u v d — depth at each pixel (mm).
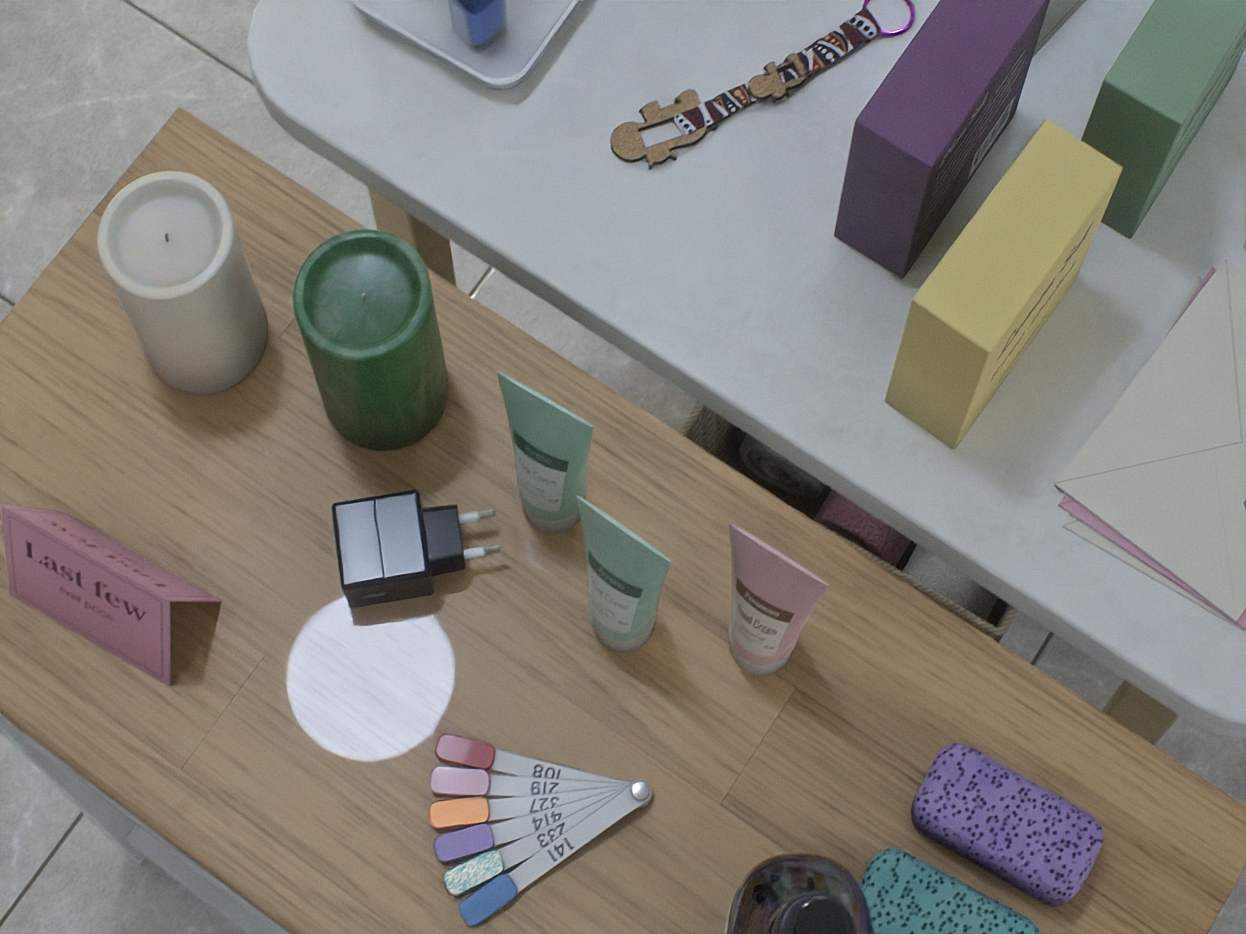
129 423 1154
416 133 1202
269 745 1091
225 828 1077
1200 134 1196
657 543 1127
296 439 1149
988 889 1062
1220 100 1204
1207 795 1077
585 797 1076
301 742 1092
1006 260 1037
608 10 1228
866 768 1084
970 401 1074
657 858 1069
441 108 1207
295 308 1048
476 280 2002
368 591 1094
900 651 1105
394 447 1142
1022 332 1088
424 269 1055
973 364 1041
